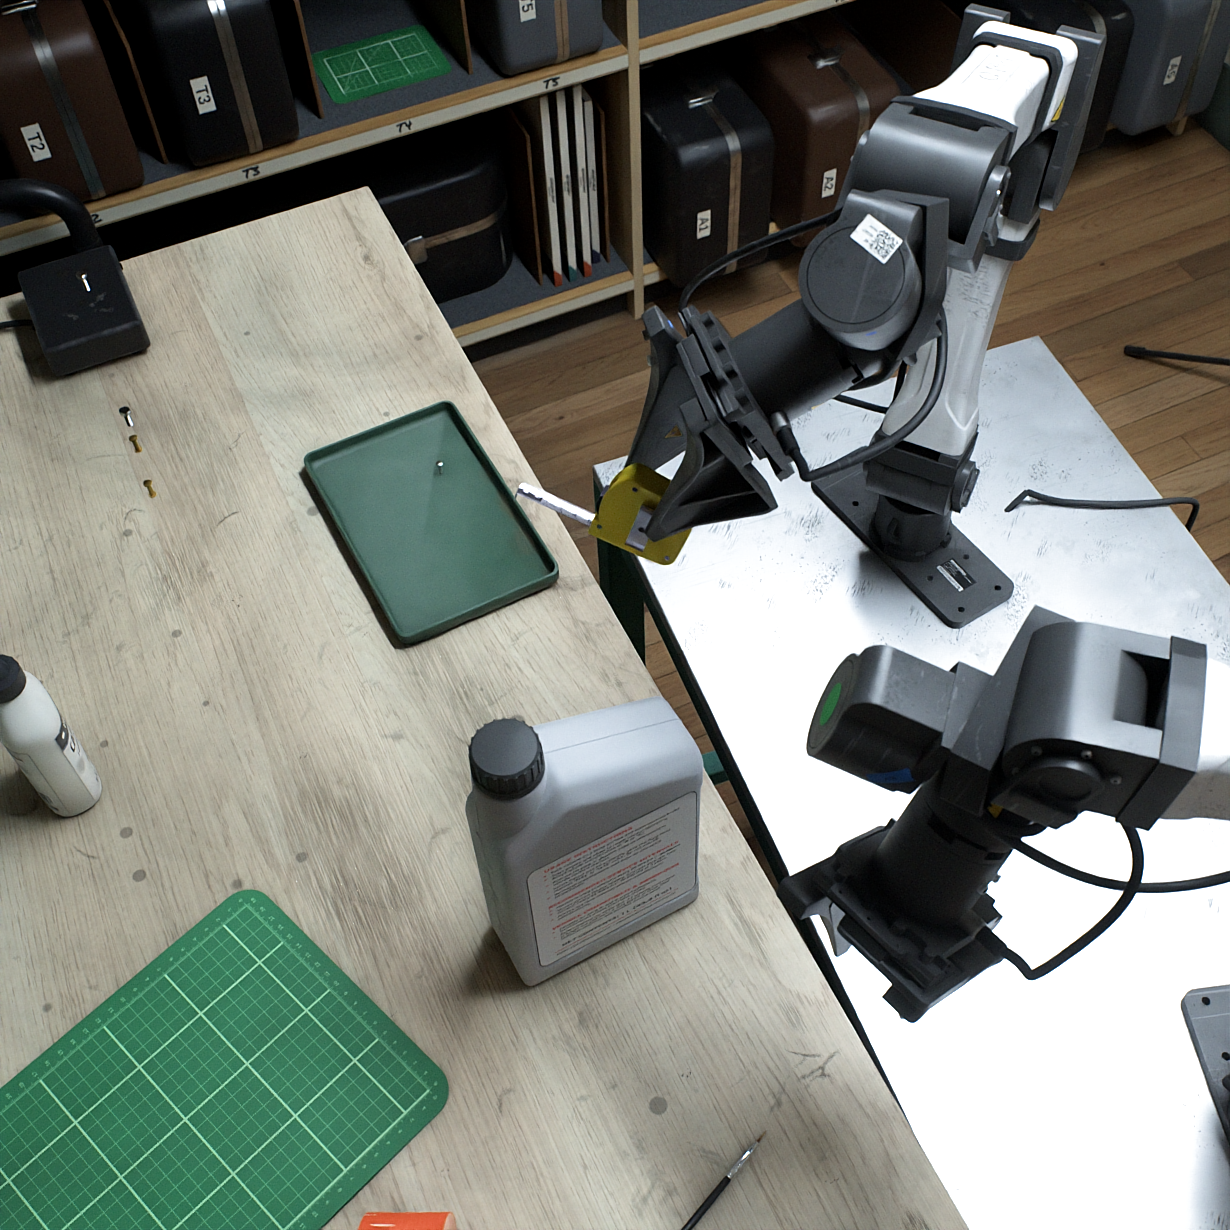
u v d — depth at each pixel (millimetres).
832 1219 920
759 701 1209
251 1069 979
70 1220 927
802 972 1012
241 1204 930
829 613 1257
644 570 1288
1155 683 692
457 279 2469
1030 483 1334
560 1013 1000
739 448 810
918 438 1153
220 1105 966
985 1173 992
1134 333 2563
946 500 1169
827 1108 959
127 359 1366
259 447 1300
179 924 1043
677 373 857
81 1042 992
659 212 2432
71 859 1075
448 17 2142
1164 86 2616
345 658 1170
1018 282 2642
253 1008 1003
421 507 1251
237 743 1127
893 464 1170
